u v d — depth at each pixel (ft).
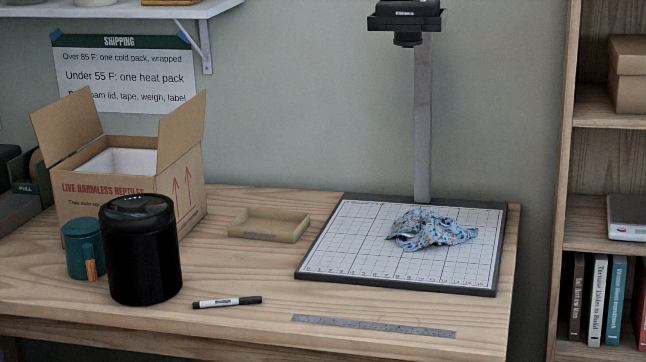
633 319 6.394
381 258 5.826
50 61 7.553
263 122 7.220
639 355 6.069
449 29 6.509
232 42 7.023
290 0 6.758
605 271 5.952
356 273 5.628
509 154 6.750
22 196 6.970
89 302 5.513
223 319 5.241
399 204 6.725
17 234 6.599
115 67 7.392
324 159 7.197
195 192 6.577
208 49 7.082
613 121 5.402
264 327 5.132
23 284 5.791
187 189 6.423
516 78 6.512
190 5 6.336
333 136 7.096
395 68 6.736
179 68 7.232
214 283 5.698
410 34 5.476
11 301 5.580
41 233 6.600
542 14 6.285
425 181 6.656
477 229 6.196
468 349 4.817
